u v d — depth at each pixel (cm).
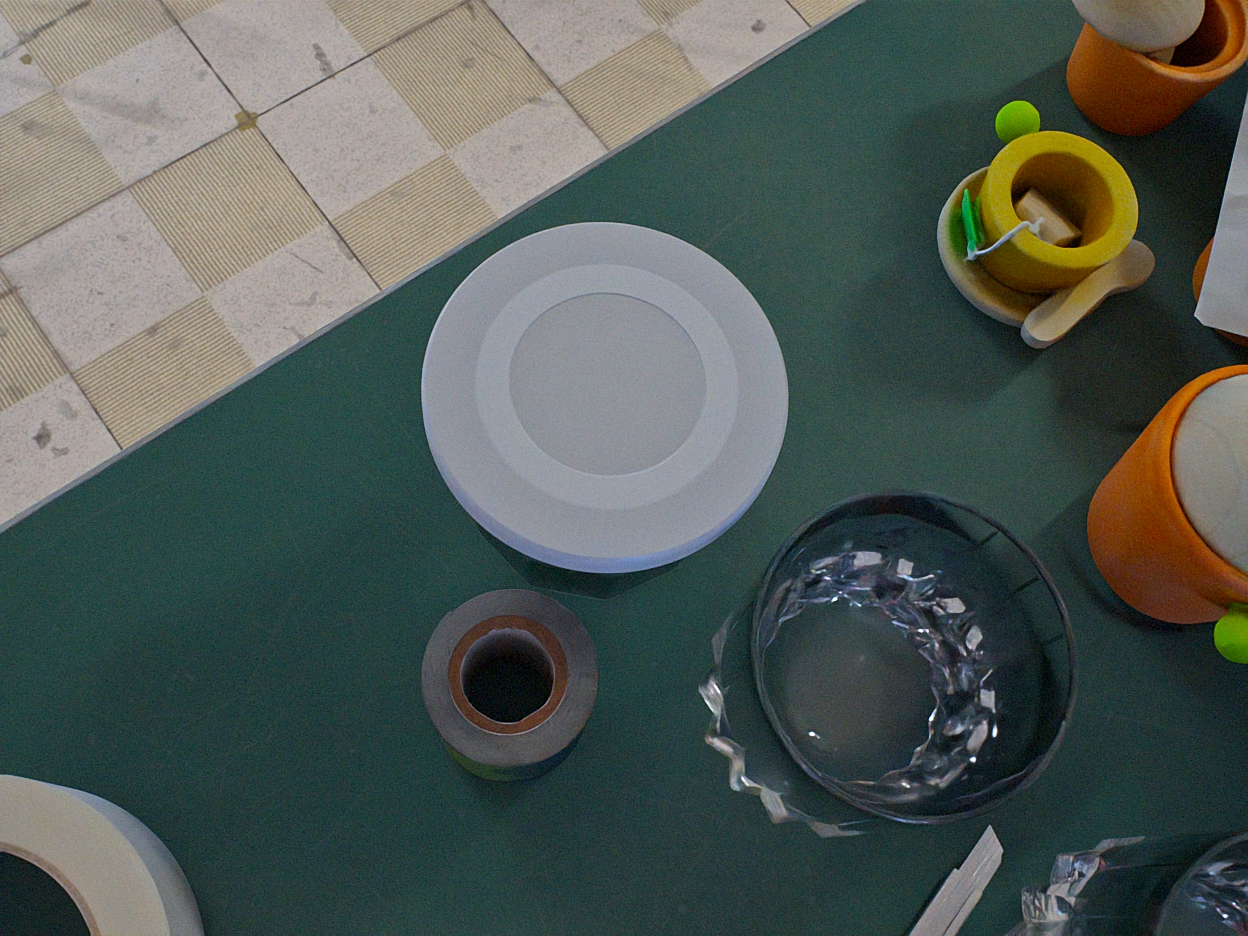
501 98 138.6
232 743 36.5
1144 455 35.9
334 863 35.6
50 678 36.6
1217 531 34.0
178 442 39.4
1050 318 41.8
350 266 129.9
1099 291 42.4
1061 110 47.1
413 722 37.2
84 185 130.1
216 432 39.6
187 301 126.8
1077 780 38.5
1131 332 44.1
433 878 35.8
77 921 34.5
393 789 36.5
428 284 42.1
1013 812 38.0
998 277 42.9
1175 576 35.9
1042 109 47.0
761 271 43.5
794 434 41.5
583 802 36.9
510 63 140.3
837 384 42.3
